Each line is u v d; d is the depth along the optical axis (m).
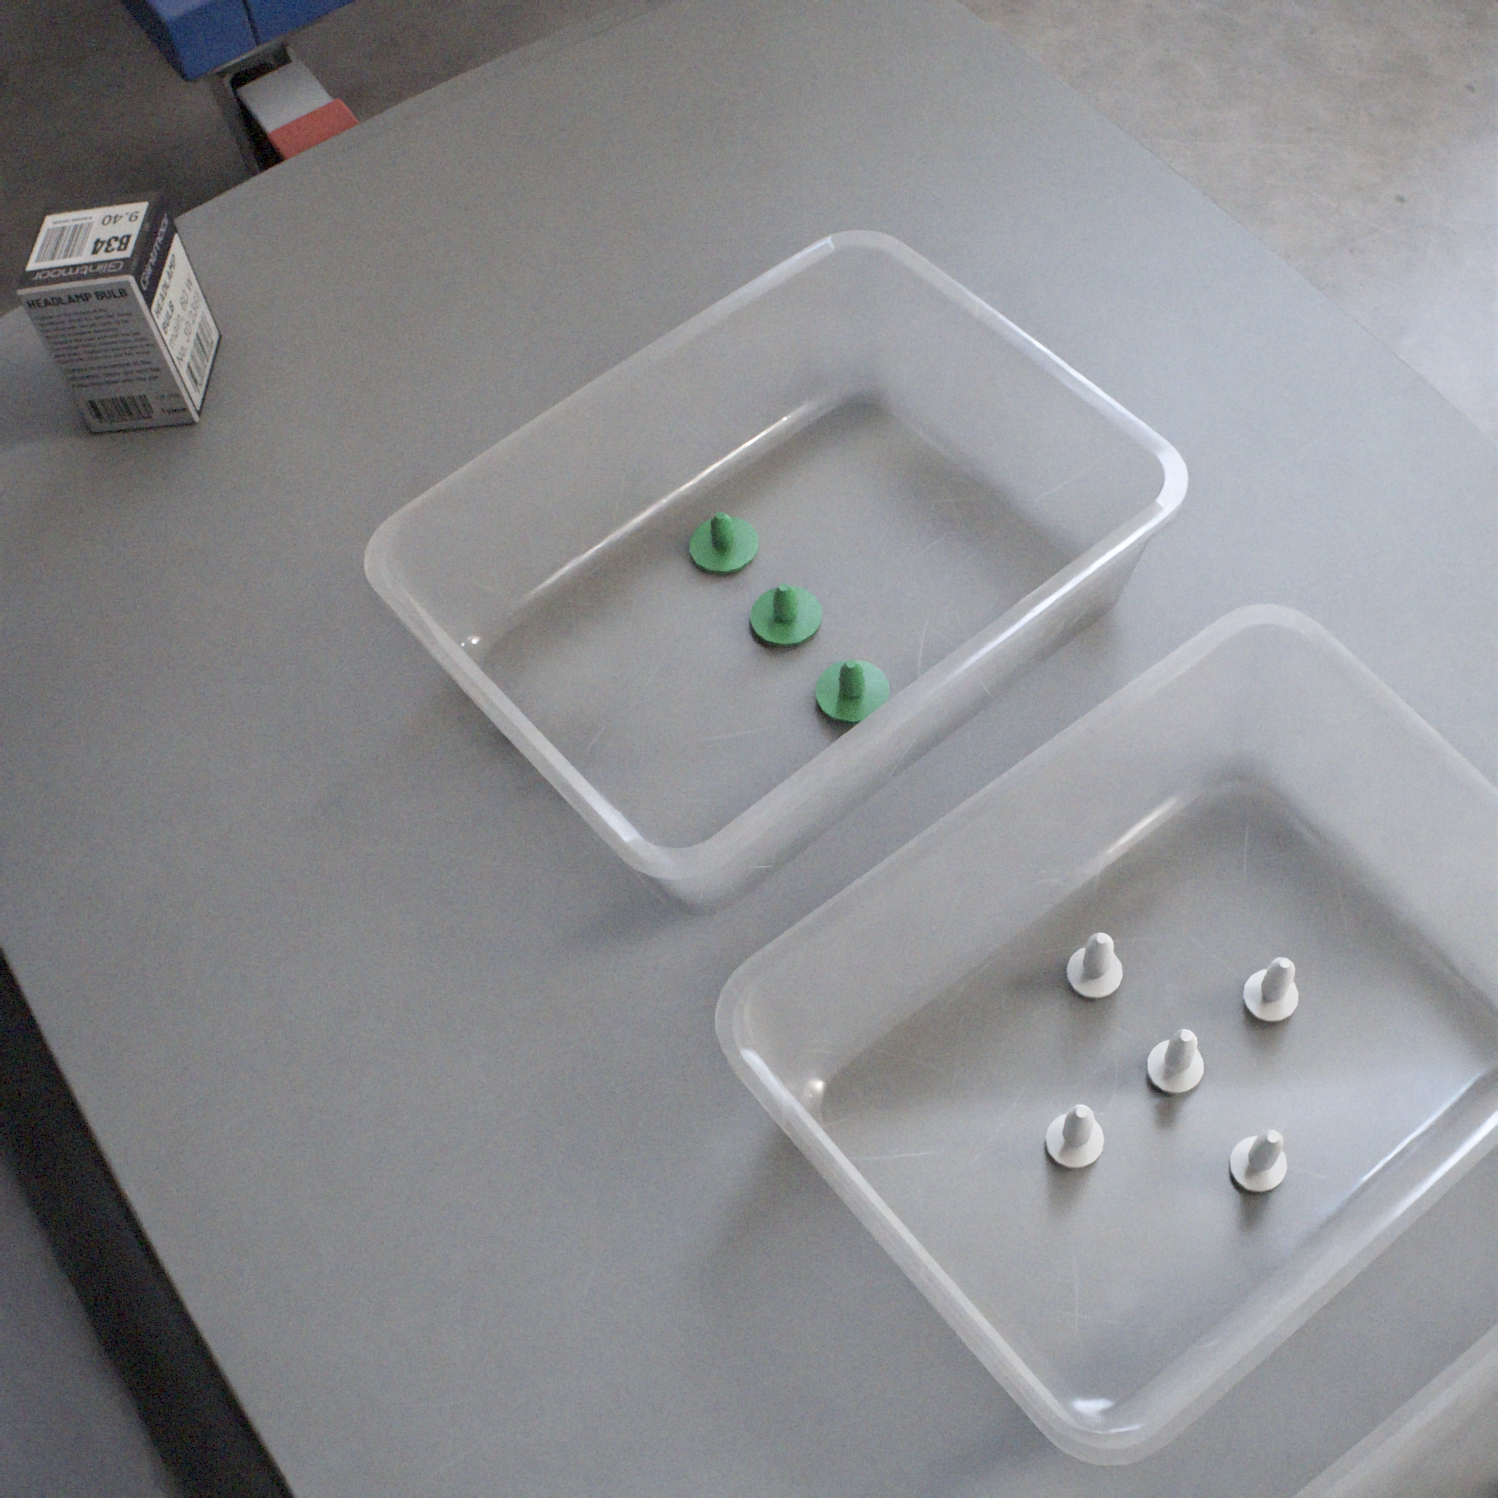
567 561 0.581
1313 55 0.959
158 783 0.544
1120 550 0.584
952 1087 0.503
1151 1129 0.498
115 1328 0.539
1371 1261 0.482
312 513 0.591
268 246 0.650
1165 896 0.529
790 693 0.559
